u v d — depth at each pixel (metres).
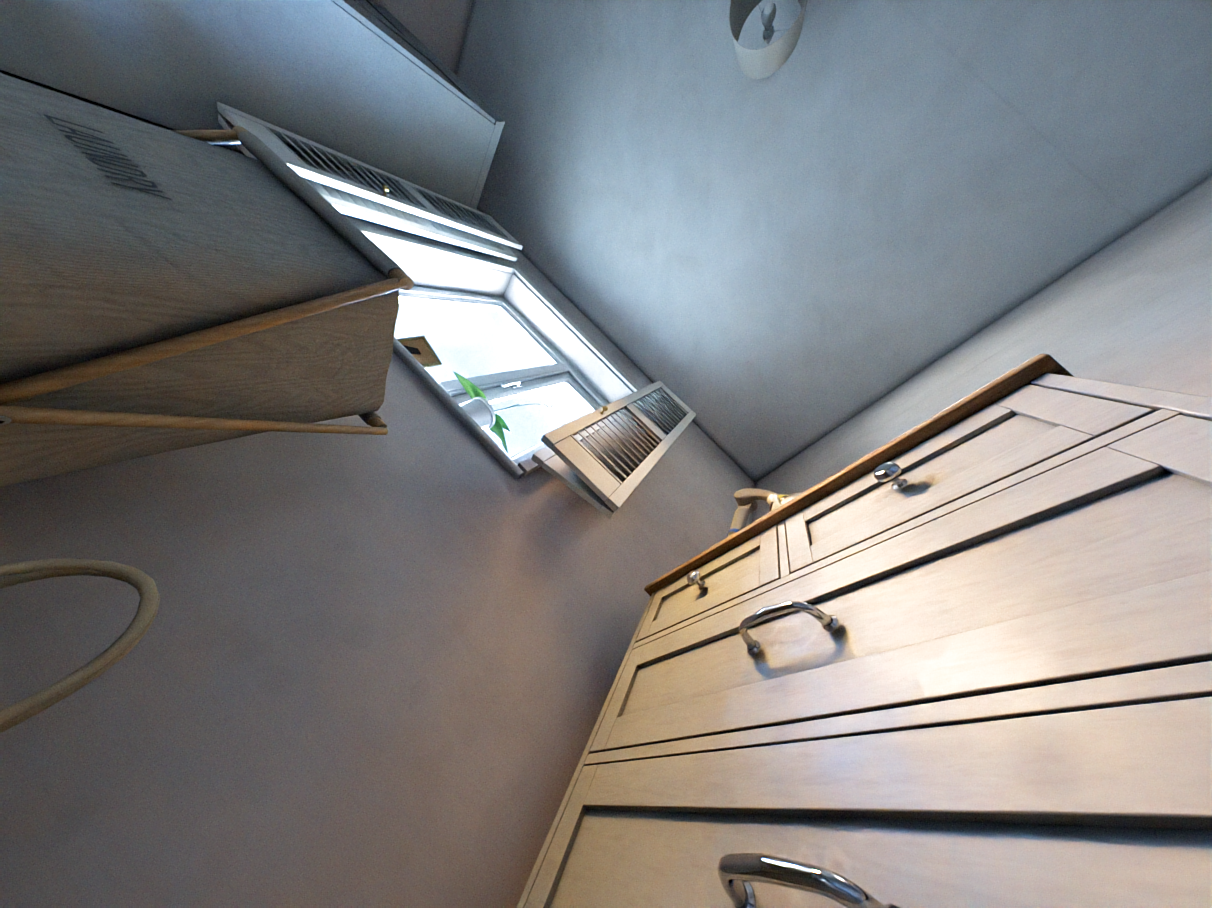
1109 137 1.169
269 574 0.494
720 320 1.928
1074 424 0.308
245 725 0.397
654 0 1.558
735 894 0.214
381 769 0.439
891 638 0.290
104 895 0.296
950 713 0.217
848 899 0.167
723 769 0.306
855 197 1.501
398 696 0.494
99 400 0.311
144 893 0.306
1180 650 0.168
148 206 0.309
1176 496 0.221
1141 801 0.145
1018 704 0.197
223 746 0.379
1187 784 0.141
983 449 0.377
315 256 0.401
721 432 2.166
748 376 1.971
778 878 0.185
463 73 2.061
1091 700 0.177
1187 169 1.127
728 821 0.274
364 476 0.672
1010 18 1.170
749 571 0.554
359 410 0.567
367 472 0.681
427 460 0.785
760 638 0.412
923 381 1.513
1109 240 1.246
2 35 0.718
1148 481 0.238
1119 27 1.089
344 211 1.133
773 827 0.247
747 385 1.992
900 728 0.231
